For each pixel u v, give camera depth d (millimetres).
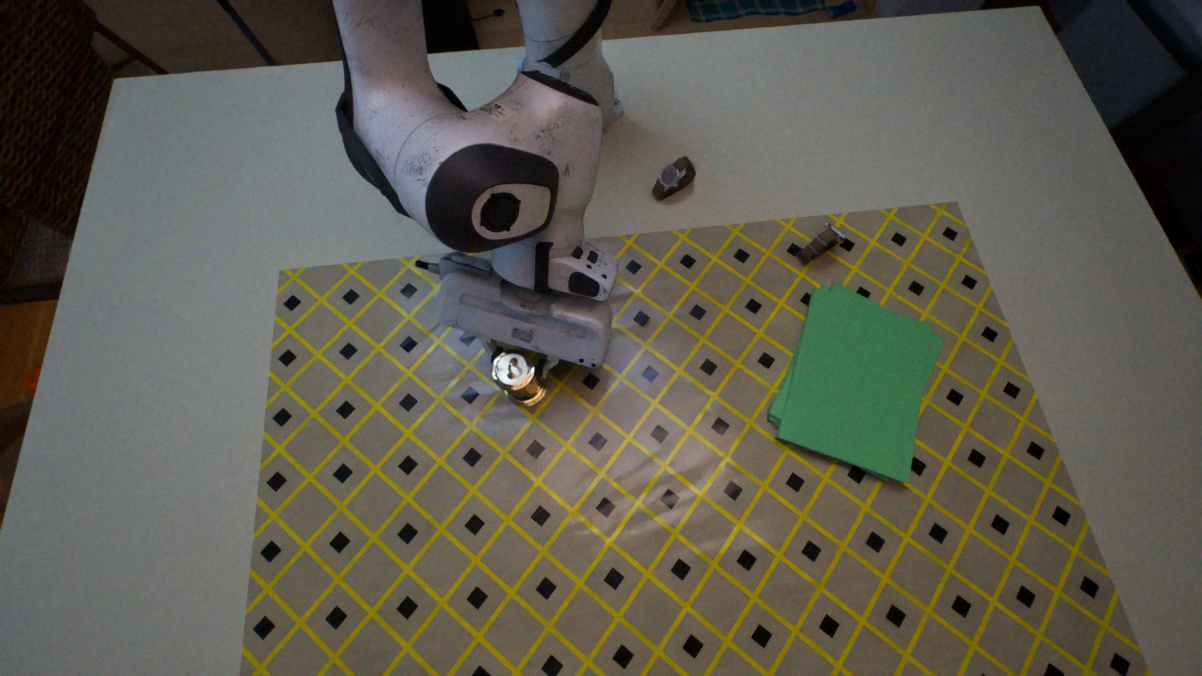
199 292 673
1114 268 708
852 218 727
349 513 584
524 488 597
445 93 414
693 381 643
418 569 566
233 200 720
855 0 2049
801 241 713
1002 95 808
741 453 614
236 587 558
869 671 541
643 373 646
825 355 628
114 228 702
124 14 1958
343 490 593
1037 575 575
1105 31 1293
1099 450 624
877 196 741
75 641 539
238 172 736
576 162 379
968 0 1912
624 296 680
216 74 795
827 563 575
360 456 606
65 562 563
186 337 652
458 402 629
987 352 663
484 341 542
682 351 656
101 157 740
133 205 715
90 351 644
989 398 642
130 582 558
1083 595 569
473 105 783
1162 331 678
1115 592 571
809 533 586
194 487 592
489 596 559
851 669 541
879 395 613
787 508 594
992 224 728
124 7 1970
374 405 626
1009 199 743
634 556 574
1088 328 677
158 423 615
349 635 544
